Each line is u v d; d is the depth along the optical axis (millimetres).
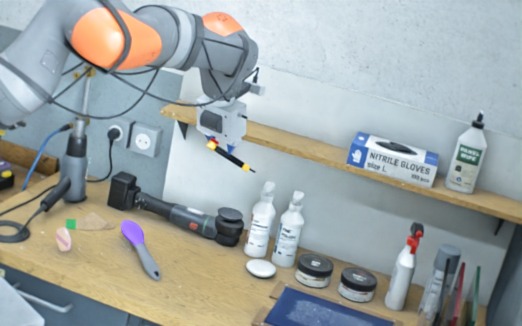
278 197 2264
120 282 1888
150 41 1541
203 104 1612
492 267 2126
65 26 1500
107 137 2359
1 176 2317
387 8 2045
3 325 1620
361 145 2009
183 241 2166
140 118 2363
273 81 2168
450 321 1674
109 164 2443
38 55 1488
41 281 1921
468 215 2106
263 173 2257
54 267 1885
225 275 2034
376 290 2127
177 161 2331
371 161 2012
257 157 2248
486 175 2059
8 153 2526
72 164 2187
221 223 2155
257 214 2121
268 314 1875
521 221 1929
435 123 2063
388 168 2005
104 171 2456
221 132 1931
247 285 2008
